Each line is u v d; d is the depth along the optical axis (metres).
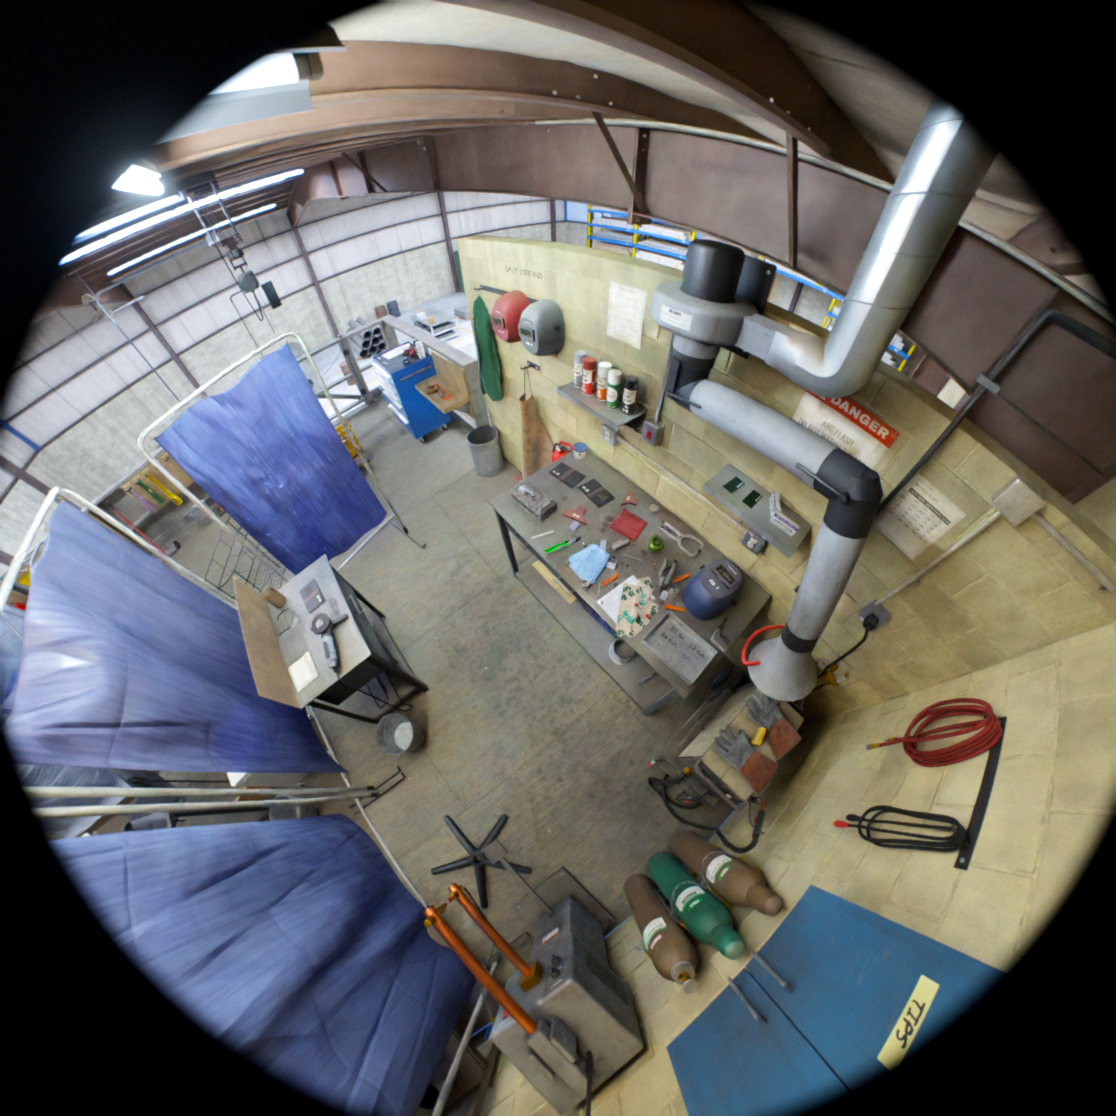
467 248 1.746
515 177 1.926
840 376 0.664
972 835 0.480
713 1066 0.335
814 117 0.564
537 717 2.211
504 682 2.332
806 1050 0.272
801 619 0.992
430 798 1.896
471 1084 0.672
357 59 0.432
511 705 2.250
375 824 1.766
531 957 1.061
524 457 2.670
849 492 0.689
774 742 1.335
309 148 1.490
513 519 1.927
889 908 0.525
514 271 1.622
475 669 2.376
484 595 2.680
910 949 0.302
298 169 3.165
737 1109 0.241
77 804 1.189
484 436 3.241
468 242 1.698
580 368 1.636
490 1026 0.656
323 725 2.089
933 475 0.756
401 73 0.516
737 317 0.779
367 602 2.296
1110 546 0.416
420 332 3.085
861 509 0.684
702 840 1.505
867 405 0.829
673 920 1.045
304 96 0.212
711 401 1.006
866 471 0.663
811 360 0.703
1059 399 0.657
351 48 0.404
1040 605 0.593
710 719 1.806
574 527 1.865
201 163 0.876
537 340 1.658
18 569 0.433
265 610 1.584
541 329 1.607
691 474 1.689
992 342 0.767
